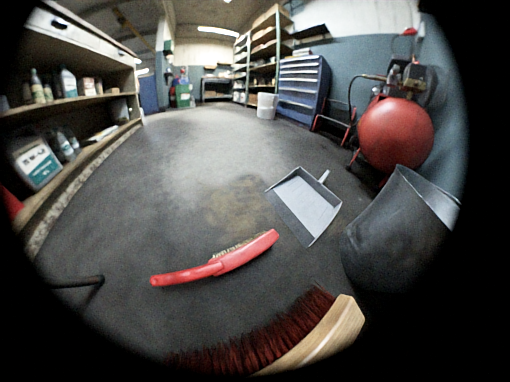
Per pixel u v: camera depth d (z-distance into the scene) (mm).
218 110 1695
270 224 201
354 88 501
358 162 371
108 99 436
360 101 476
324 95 821
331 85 776
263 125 1006
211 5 1066
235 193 309
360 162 353
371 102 248
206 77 2531
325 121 1000
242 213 240
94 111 390
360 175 269
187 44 2130
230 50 2761
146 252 84
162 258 88
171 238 143
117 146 476
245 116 1332
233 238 170
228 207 259
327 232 126
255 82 1907
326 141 717
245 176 384
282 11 654
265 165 446
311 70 714
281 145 627
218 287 57
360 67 339
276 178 368
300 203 243
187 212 226
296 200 257
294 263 88
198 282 61
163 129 832
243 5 1087
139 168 345
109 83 487
